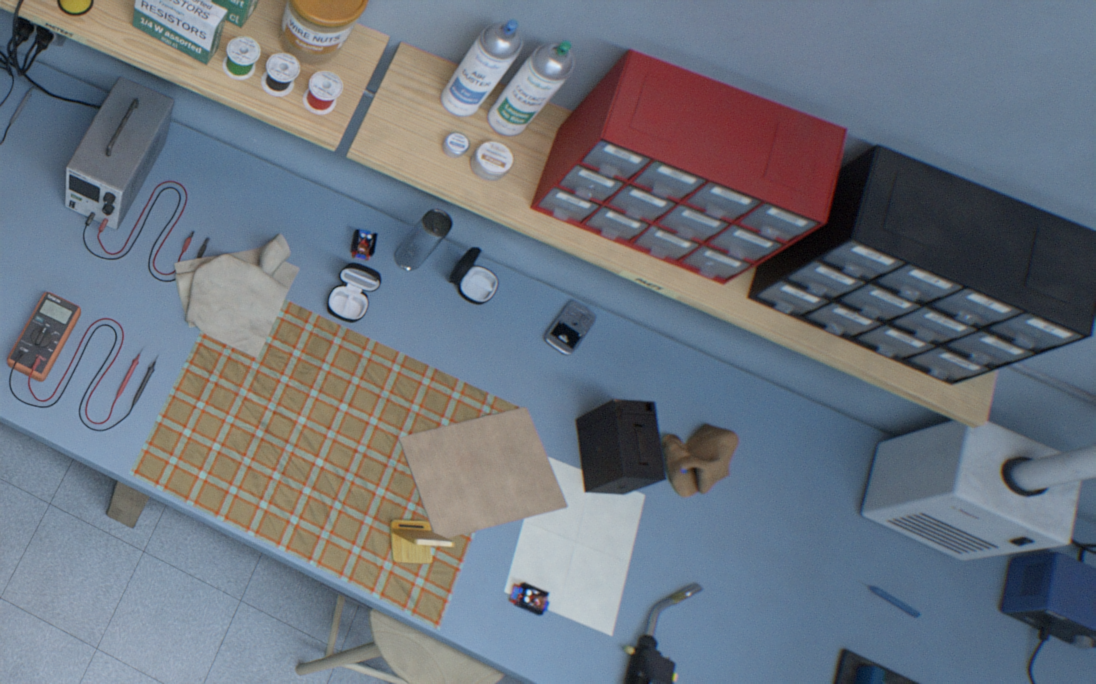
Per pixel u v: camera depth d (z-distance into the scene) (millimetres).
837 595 1762
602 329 1926
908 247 1251
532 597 1744
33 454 2716
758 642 1734
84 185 1872
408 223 2013
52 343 1859
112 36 1584
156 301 1935
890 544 1794
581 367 1900
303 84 1558
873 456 1848
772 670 1718
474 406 1870
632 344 1917
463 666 1986
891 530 1802
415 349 1908
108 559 2624
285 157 2014
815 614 1751
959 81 1216
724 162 1289
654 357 1908
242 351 1902
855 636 1739
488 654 1722
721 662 1722
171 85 1983
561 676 1711
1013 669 1724
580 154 1351
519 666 1716
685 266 1452
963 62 1194
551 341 1903
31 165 2032
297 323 1922
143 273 1954
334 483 1818
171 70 1564
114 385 1877
